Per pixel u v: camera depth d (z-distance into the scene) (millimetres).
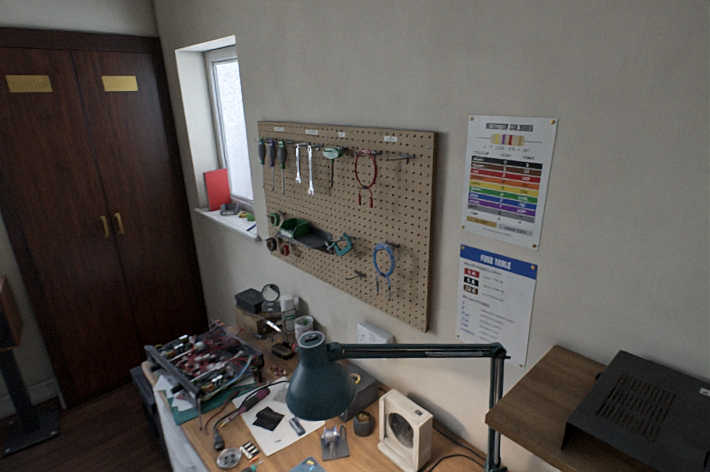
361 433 1260
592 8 733
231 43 1950
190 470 1447
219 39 1802
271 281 1991
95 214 2271
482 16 887
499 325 1052
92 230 2279
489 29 882
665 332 774
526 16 820
